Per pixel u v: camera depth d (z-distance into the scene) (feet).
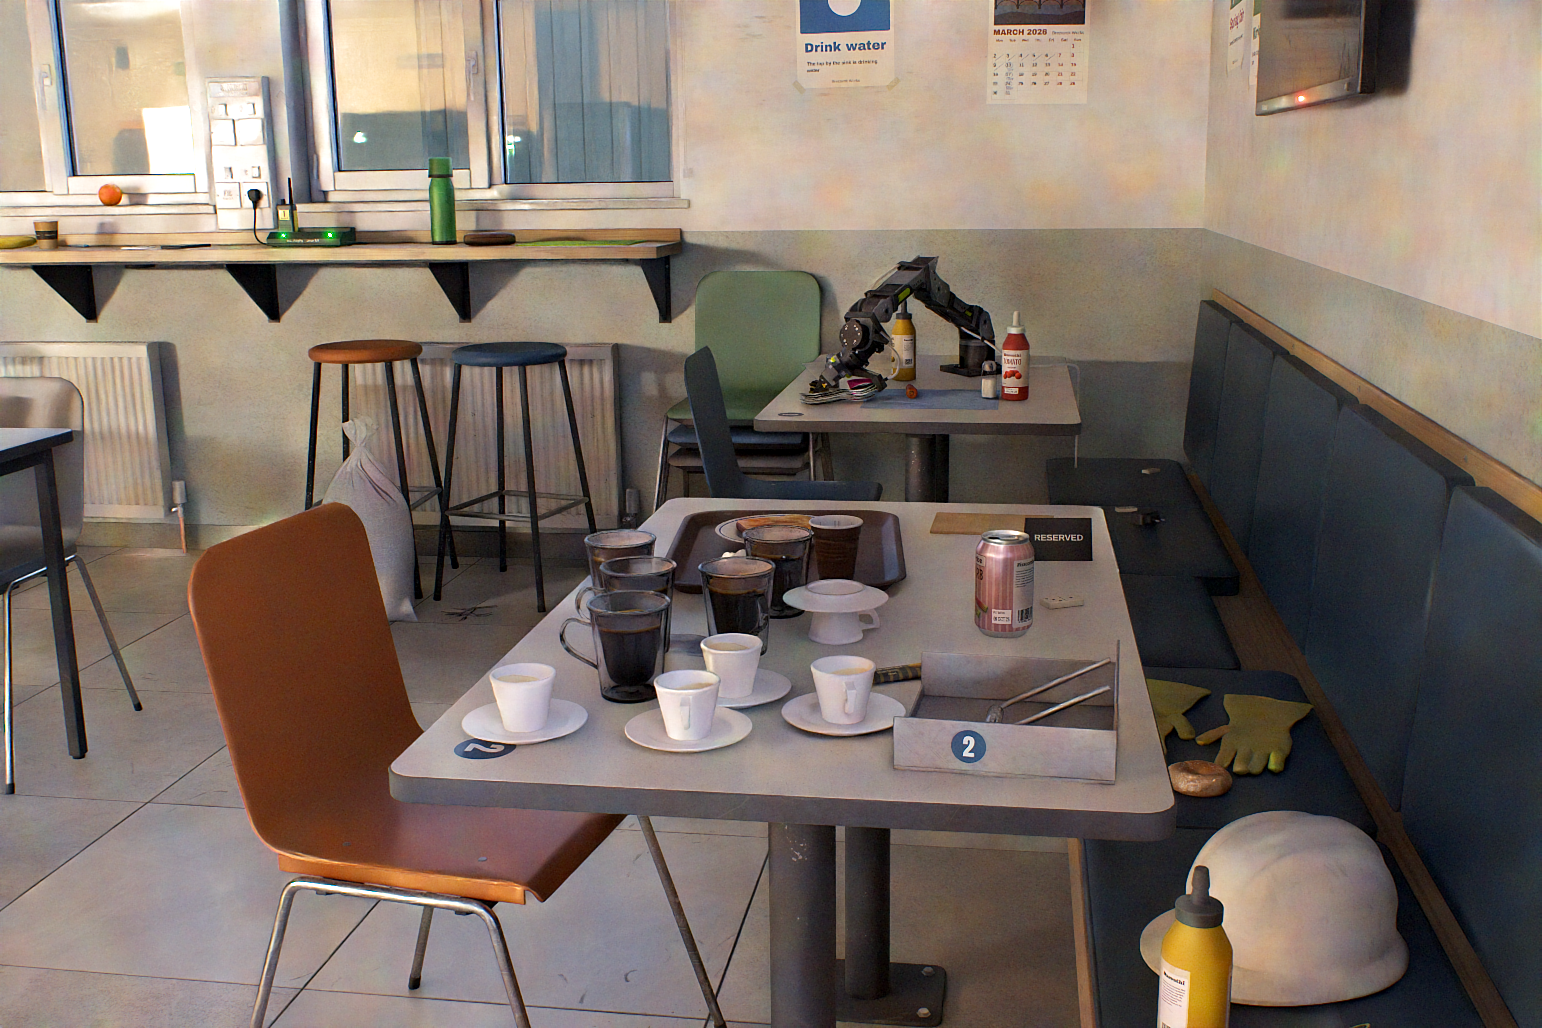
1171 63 14.779
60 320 17.179
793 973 5.178
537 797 4.431
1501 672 5.058
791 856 5.085
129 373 16.833
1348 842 5.142
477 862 6.099
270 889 9.119
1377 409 7.522
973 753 4.419
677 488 16.492
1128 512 12.016
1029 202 15.272
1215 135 14.227
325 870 6.175
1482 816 5.110
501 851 6.195
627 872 9.291
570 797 4.414
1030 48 14.946
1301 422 8.750
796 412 11.116
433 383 16.325
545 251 14.970
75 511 11.707
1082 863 6.256
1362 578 7.029
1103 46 14.841
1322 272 9.140
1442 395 6.524
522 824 6.454
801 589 5.774
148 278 16.903
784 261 15.778
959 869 9.272
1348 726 7.067
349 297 16.590
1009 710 4.925
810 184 15.566
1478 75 6.089
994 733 4.393
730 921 8.666
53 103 16.982
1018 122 15.119
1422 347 6.860
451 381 16.277
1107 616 5.983
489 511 16.548
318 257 15.342
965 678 5.033
